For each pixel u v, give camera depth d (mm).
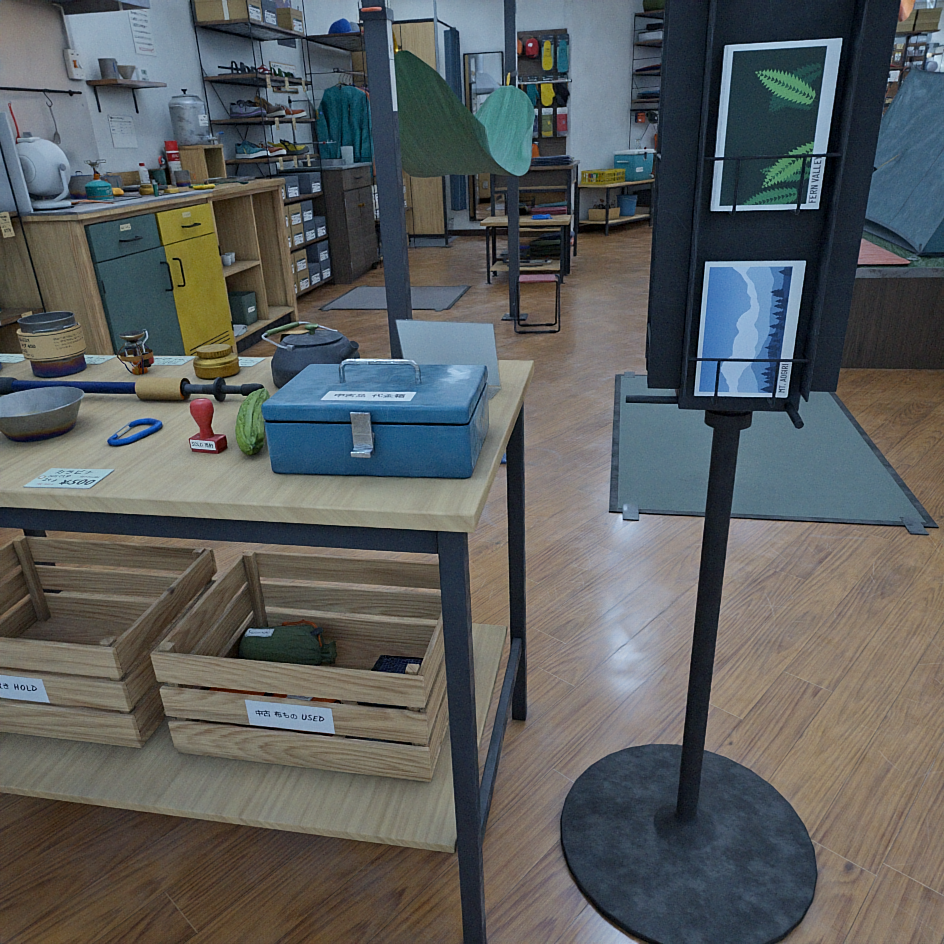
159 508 819
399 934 1112
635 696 1554
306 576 1341
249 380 1200
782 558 2018
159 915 1154
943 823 1248
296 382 892
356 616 1479
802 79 716
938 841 1218
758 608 1816
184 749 1161
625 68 8190
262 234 4665
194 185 3972
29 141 2843
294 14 5105
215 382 1088
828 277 796
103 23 3796
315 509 783
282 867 1222
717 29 724
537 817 1291
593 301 5057
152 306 3306
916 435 2747
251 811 1059
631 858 1188
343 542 820
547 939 1096
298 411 822
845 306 805
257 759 1140
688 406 879
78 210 2860
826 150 736
